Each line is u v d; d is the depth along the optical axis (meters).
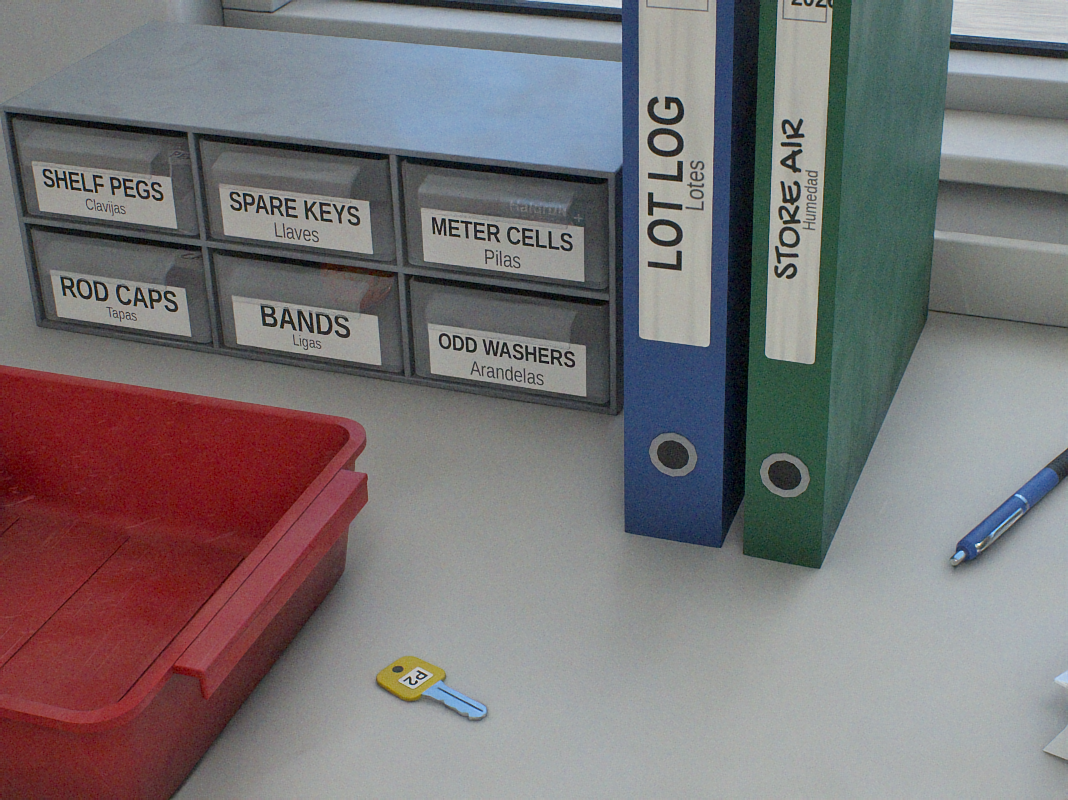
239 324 0.986
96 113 0.960
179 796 0.683
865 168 0.762
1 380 0.839
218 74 1.011
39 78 1.244
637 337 0.784
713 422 0.791
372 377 0.972
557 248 0.895
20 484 0.858
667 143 0.737
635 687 0.733
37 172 0.988
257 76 1.006
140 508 0.839
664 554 0.817
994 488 0.858
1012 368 0.962
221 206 0.955
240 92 0.983
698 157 0.736
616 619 0.774
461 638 0.766
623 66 0.729
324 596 0.784
